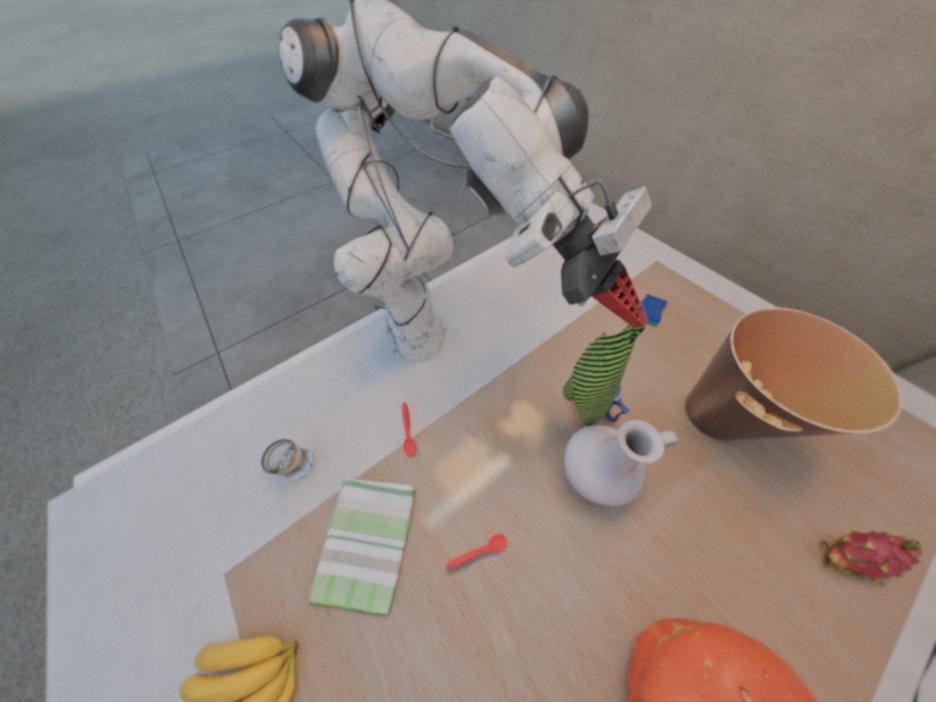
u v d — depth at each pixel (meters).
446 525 0.659
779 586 0.588
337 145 0.571
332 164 0.584
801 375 0.655
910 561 0.536
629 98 1.966
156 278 2.432
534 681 0.528
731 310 0.952
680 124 1.826
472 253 2.486
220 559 0.639
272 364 1.966
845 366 0.591
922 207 1.309
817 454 0.716
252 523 0.673
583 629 0.563
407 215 0.596
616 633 0.559
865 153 1.353
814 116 1.412
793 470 0.699
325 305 2.226
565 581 0.601
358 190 0.578
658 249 1.115
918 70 1.158
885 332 1.597
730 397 0.597
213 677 0.493
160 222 2.841
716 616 0.567
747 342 0.683
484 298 1.010
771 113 1.513
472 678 0.533
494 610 0.581
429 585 0.604
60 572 0.634
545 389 0.825
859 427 0.514
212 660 0.497
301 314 2.186
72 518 0.689
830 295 1.693
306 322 2.145
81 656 0.563
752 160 1.657
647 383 0.826
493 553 0.629
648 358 0.868
